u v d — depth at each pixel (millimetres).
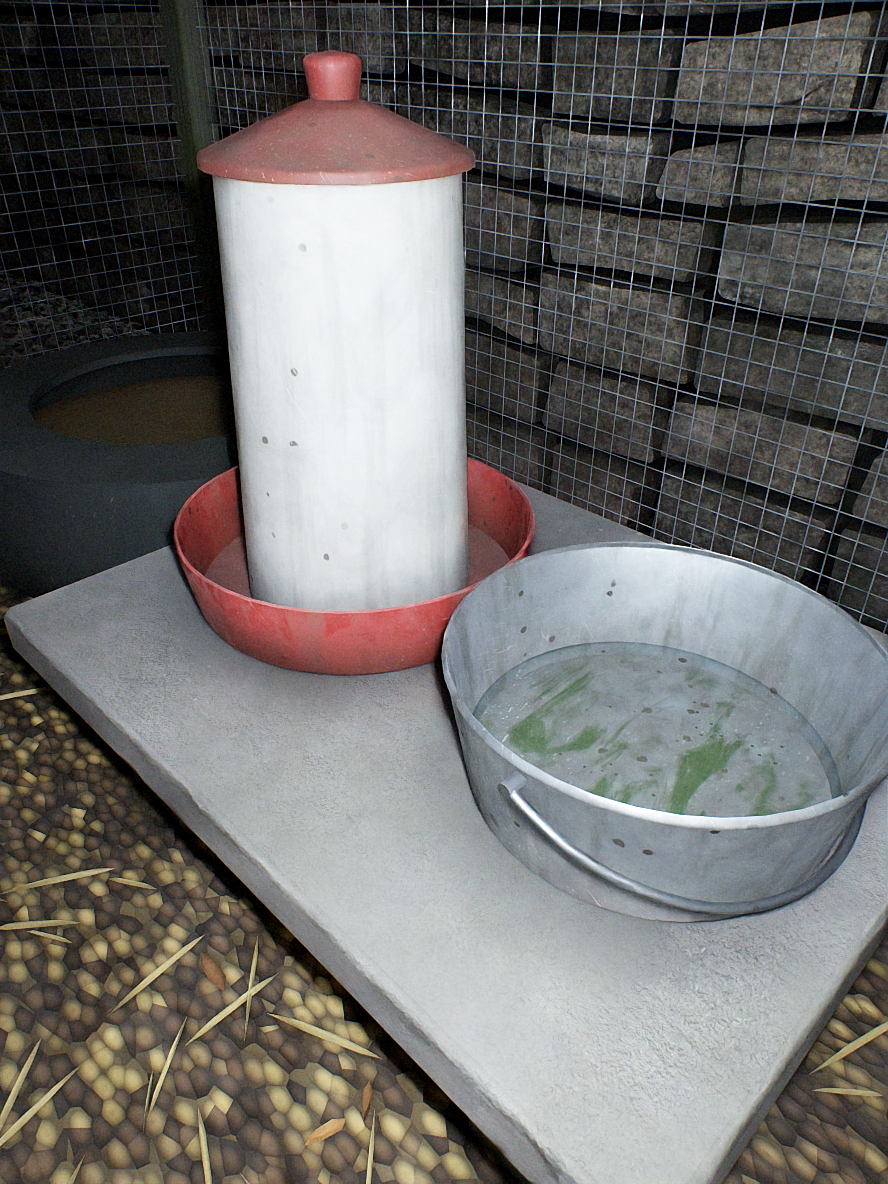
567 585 576
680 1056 380
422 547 607
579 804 391
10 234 2273
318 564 597
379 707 569
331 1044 572
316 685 588
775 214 923
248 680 592
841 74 746
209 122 1393
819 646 522
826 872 435
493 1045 383
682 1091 367
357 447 552
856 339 884
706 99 888
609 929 431
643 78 937
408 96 1082
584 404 1069
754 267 920
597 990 405
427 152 495
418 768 523
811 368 913
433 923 434
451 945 424
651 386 1078
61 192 1969
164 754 533
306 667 592
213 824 494
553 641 588
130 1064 559
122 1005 593
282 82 1331
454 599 574
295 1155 516
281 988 604
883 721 458
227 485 729
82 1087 548
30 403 1065
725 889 412
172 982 606
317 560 595
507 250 1127
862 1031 581
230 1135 526
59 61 1837
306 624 562
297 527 587
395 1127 529
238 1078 552
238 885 674
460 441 607
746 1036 387
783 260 836
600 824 394
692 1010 397
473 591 524
